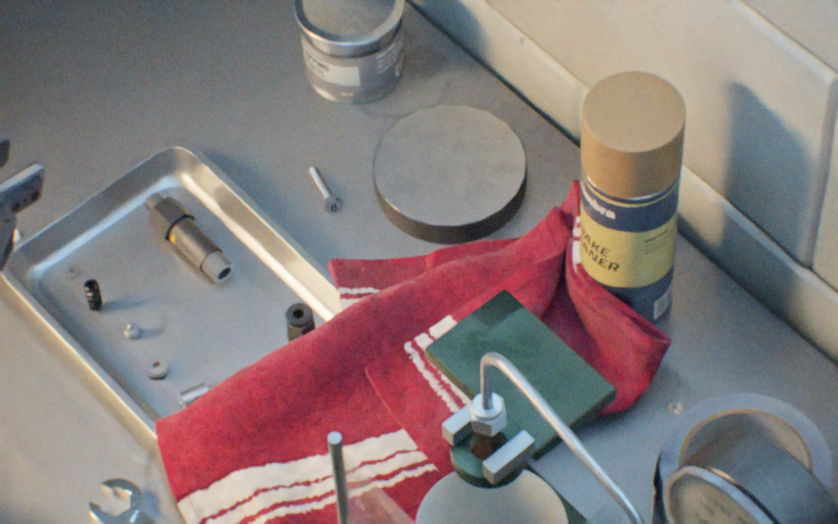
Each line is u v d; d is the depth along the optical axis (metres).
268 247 1.762
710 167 1.685
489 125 1.797
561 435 1.296
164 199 1.763
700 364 1.700
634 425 1.674
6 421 1.696
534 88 1.826
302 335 1.684
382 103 1.842
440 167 1.777
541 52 1.790
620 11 1.657
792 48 1.520
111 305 1.746
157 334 1.731
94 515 1.640
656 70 1.666
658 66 1.661
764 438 1.238
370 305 1.687
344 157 1.814
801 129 1.563
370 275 1.734
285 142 1.824
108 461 1.675
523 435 1.406
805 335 1.717
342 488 1.474
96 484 1.665
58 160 1.824
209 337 1.727
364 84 1.824
